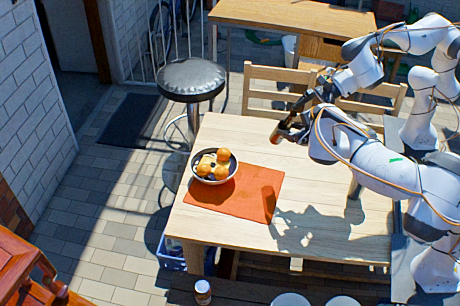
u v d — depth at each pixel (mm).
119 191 2370
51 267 670
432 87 1418
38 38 1900
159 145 2697
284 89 3259
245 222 1369
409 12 4628
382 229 1347
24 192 1992
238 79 3357
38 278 1873
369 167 801
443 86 1382
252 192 1471
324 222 1373
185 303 1383
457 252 977
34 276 1879
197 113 2126
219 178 1402
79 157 2587
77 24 3023
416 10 4739
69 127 2438
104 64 3114
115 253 2033
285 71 1854
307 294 1419
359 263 1262
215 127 1759
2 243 626
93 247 2053
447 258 1006
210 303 1387
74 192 2348
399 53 2940
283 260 2034
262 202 1435
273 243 1304
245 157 1618
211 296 1410
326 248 1289
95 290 1854
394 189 740
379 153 802
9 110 1756
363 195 1471
